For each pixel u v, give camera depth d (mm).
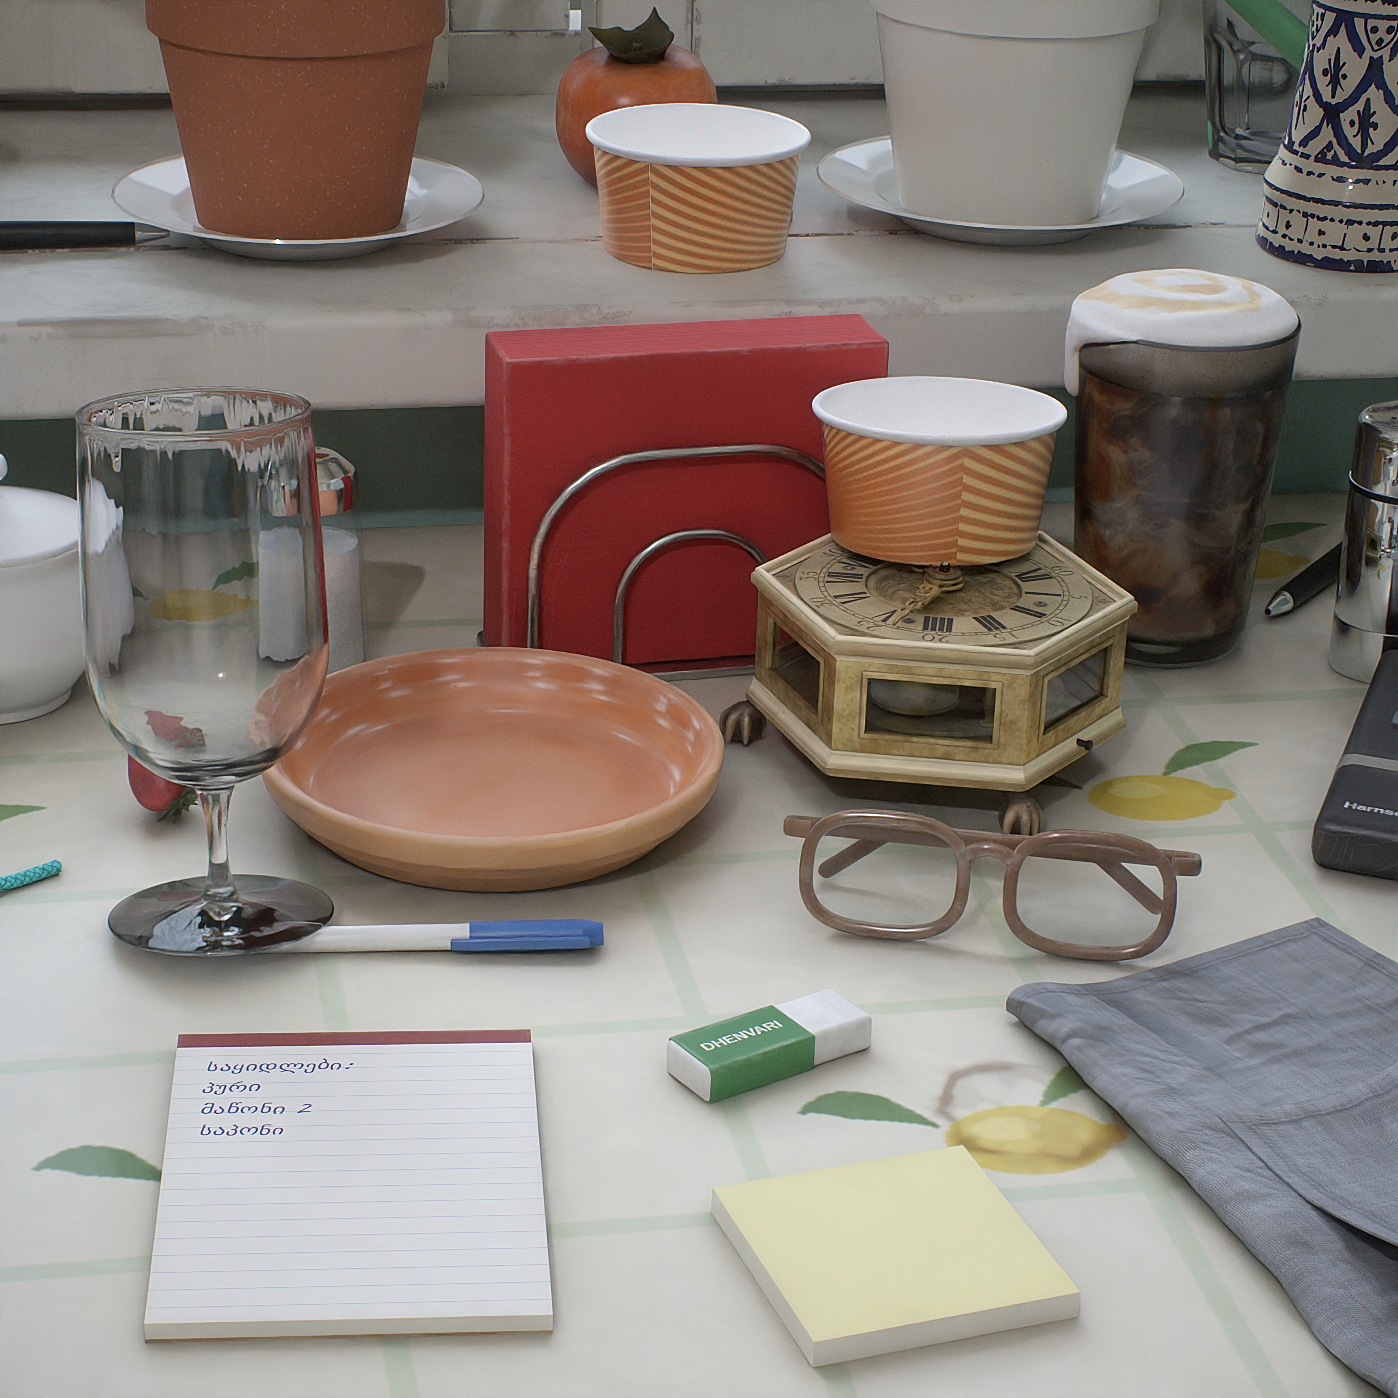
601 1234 885
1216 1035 992
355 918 1048
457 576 1320
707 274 1306
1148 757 1182
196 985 1004
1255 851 1114
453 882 1058
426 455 1375
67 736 1167
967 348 1295
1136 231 1386
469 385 1261
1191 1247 889
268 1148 909
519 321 1255
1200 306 1203
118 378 1233
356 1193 889
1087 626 1118
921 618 1120
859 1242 872
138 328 1228
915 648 1096
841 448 1151
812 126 1535
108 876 1069
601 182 1314
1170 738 1198
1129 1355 842
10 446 1339
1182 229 1391
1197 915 1069
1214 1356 843
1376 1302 862
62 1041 970
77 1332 836
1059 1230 895
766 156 1287
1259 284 1238
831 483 1166
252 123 1272
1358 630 1244
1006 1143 935
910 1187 897
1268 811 1143
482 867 1044
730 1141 931
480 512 1390
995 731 1105
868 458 1141
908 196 1374
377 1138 915
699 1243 883
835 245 1351
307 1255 861
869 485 1146
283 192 1287
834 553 1174
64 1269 862
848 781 1154
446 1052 960
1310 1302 856
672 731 1146
